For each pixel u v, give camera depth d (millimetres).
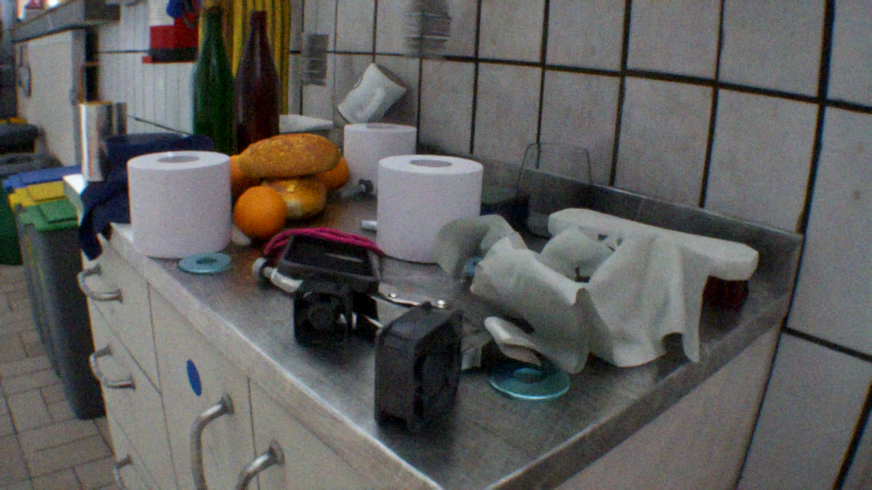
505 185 901
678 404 473
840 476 604
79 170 2134
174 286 564
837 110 563
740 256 552
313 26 1224
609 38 752
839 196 577
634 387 419
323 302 458
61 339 1598
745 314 552
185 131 1819
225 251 649
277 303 528
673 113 707
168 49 1477
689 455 532
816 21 560
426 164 695
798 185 609
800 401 635
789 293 620
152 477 911
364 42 1110
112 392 1017
